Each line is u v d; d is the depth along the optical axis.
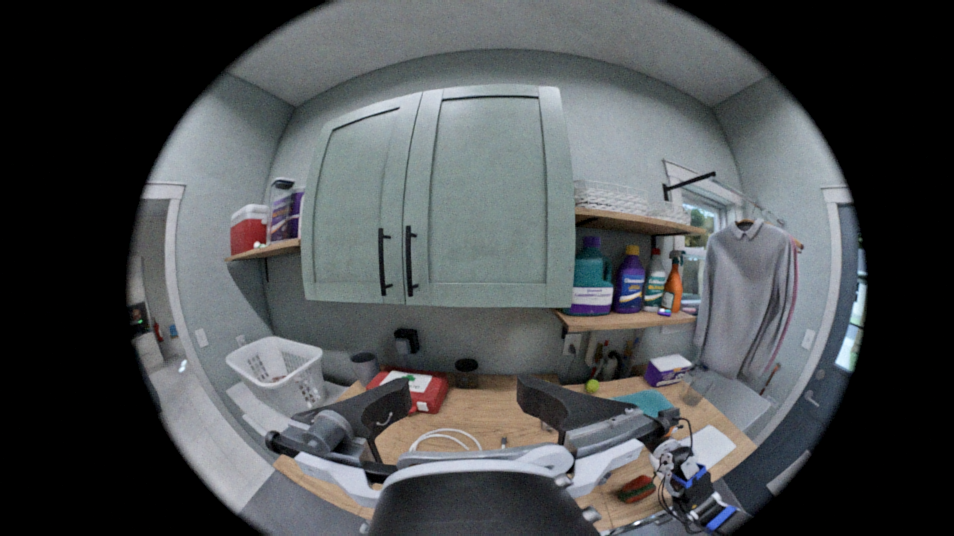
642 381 0.687
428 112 0.359
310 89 0.431
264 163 0.583
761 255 0.330
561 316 0.625
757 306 0.355
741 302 0.450
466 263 0.446
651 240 0.709
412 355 0.850
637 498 0.156
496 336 0.814
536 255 0.438
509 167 0.399
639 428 0.057
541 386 0.117
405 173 0.400
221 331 0.448
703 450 0.223
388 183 0.405
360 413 0.069
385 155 0.395
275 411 0.428
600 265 0.581
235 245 0.487
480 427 0.521
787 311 0.209
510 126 0.374
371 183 0.412
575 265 0.594
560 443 0.065
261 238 0.581
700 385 0.715
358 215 0.429
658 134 0.589
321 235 0.441
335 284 0.460
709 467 0.151
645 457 0.303
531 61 0.518
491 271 0.448
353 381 0.913
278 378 0.627
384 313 0.813
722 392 0.627
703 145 0.560
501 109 0.362
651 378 0.647
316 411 0.058
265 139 0.477
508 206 0.418
